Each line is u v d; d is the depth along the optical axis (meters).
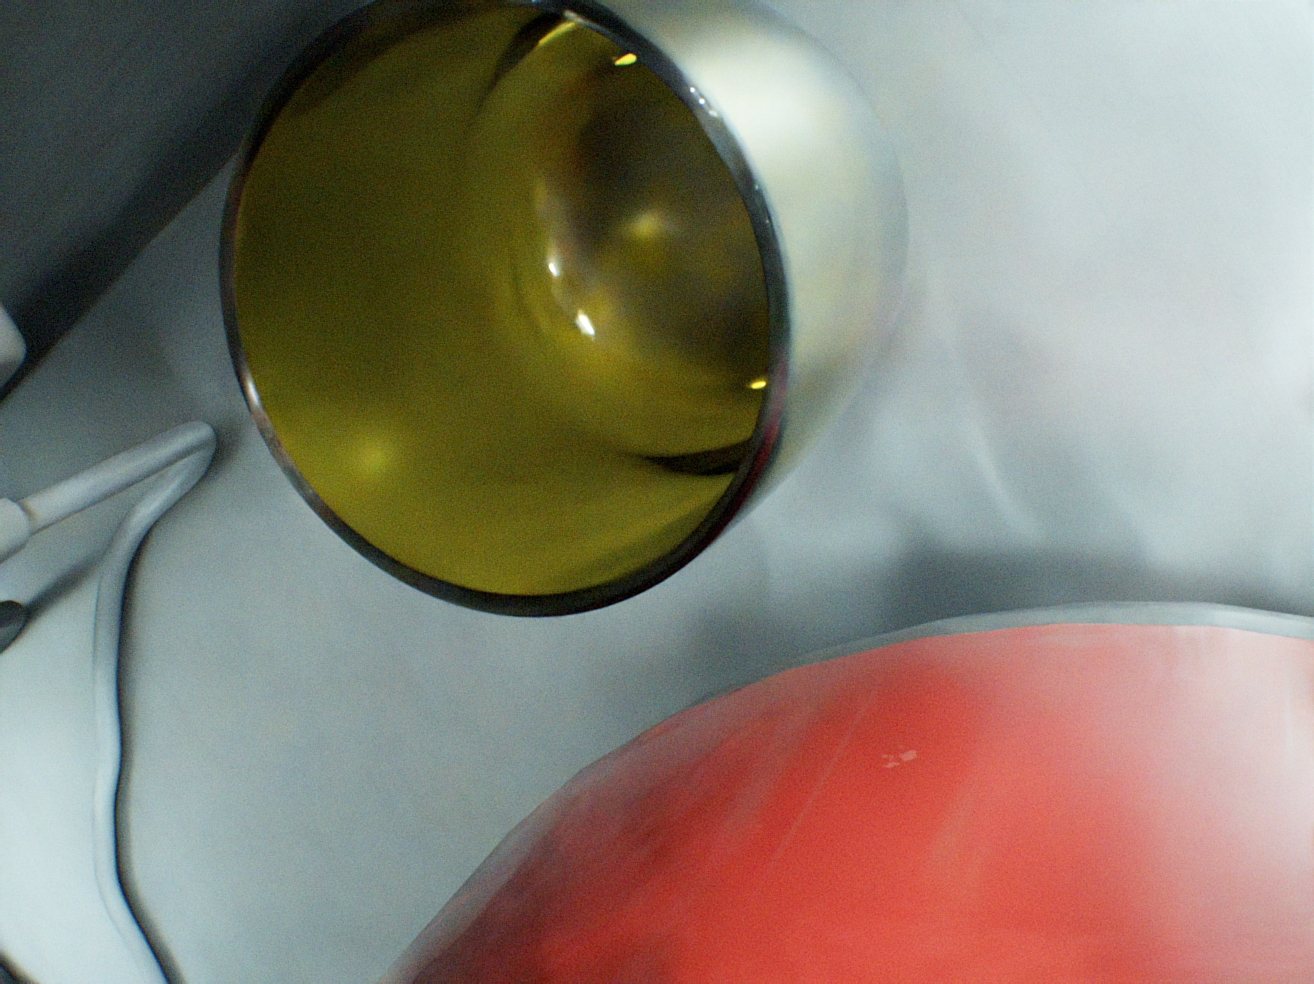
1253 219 0.198
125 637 0.321
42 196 0.238
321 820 0.315
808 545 0.245
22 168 0.221
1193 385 0.210
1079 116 0.204
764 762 0.167
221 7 0.215
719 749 0.178
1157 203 0.203
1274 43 0.189
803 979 0.118
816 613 0.248
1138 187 0.204
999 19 0.203
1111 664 0.165
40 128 0.211
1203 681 0.156
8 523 0.209
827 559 0.244
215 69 0.238
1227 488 0.213
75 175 0.240
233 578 0.300
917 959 0.116
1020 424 0.223
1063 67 0.202
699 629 0.259
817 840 0.142
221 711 0.316
